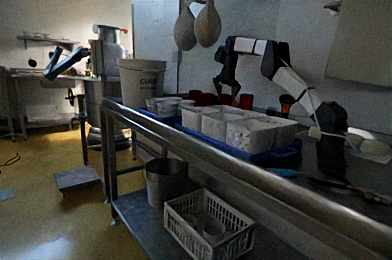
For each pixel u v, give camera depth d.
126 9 4.094
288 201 0.448
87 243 1.423
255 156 0.586
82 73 3.445
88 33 3.826
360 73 0.831
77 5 3.629
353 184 0.526
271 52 0.781
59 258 1.306
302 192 0.422
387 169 0.621
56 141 3.138
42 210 1.707
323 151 0.675
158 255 1.116
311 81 1.072
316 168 0.602
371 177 0.567
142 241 1.198
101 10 3.855
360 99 0.930
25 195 1.880
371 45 0.792
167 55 2.016
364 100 0.920
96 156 2.717
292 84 0.750
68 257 1.315
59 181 1.882
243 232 1.097
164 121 0.940
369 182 0.540
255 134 0.592
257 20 1.254
